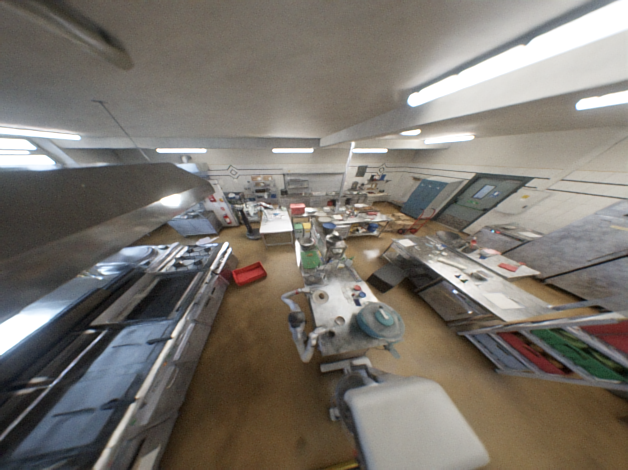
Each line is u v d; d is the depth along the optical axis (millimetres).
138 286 1646
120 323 1293
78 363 1067
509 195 3247
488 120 1774
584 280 2157
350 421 680
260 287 2522
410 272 2575
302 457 1098
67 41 529
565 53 540
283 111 1374
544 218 2852
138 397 882
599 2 395
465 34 507
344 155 5060
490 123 1943
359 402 702
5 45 547
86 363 1066
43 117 1539
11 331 1265
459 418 654
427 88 852
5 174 649
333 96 1032
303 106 1238
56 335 1162
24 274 505
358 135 1934
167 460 1090
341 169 5254
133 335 1226
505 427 1215
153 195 1104
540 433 1188
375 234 4197
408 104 1179
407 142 3984
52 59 626
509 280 1962
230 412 1293
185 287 1689
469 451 580
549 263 2430
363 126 1802
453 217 4470
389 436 612
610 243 1949
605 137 2235
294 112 1407
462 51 591
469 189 4001
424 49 578
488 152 3489
